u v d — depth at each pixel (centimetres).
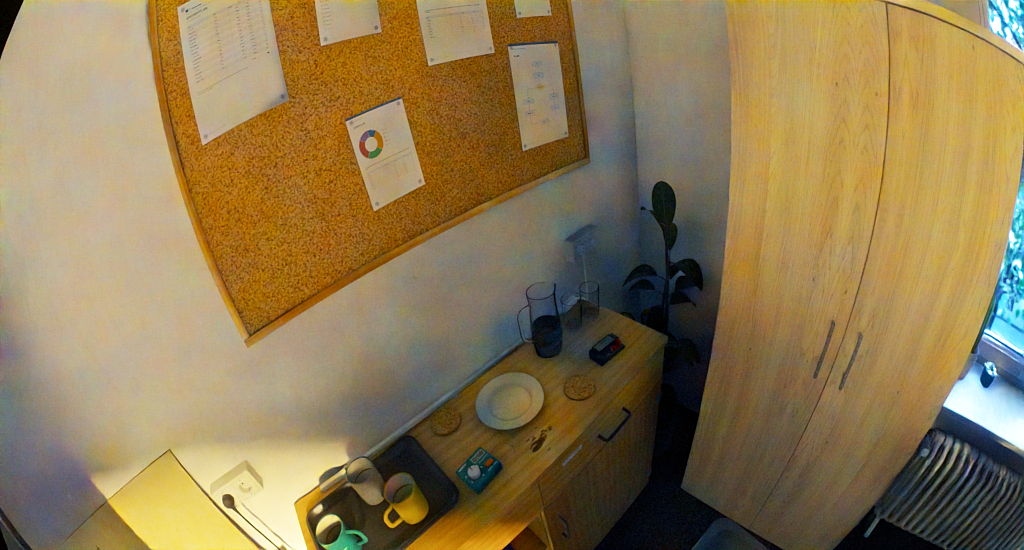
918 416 52.2
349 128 68.0
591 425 91.7
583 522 113.5
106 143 28.0
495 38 85.2
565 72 105.5
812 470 87.8
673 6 101.8
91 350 31.8
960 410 53.0
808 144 60.4
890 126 42.4
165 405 49.1
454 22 75.8
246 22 43.4
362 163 72.6
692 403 181.9
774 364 89.7
